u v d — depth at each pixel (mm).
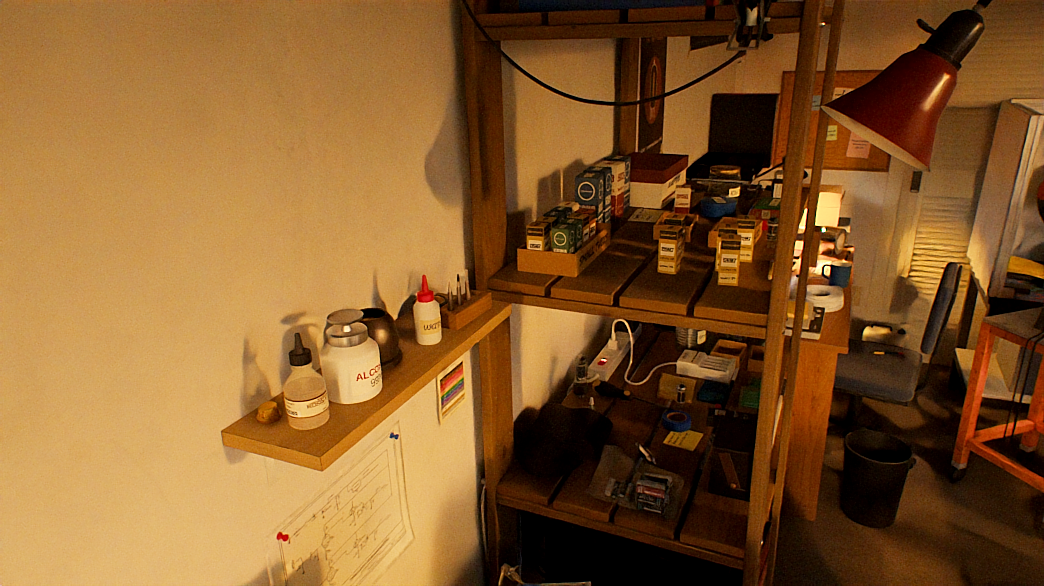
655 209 1596
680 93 2496
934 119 715
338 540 958
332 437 724
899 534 2671
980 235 3226
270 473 817
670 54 2294
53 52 549
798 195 957
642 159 1702
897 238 3806
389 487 1058
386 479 1048
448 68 1066
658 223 1395
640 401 1605
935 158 3629
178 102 650
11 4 520
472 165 1116
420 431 1123
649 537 1213
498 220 1194
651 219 1504
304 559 897
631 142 1869
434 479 1186
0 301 536
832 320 2688
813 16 859
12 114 528
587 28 973
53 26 547
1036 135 2740
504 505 1376
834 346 2481
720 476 1269
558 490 1335
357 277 924
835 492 2908
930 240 3754
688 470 1355
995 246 2927
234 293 737
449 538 1265
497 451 1312
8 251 536
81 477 611
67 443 596
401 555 1118
